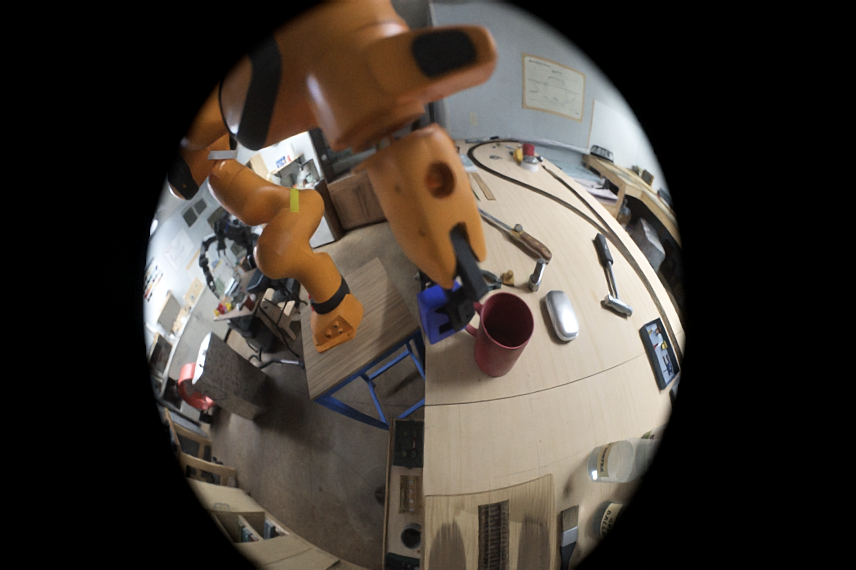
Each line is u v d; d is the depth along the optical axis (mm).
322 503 885
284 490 923
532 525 128
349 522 806
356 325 583
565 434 191
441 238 111
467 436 236
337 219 2726
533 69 721
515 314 259
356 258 2376
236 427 1263
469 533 147
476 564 117
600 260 346
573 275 344
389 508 383
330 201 2495
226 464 986
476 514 161
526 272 379
